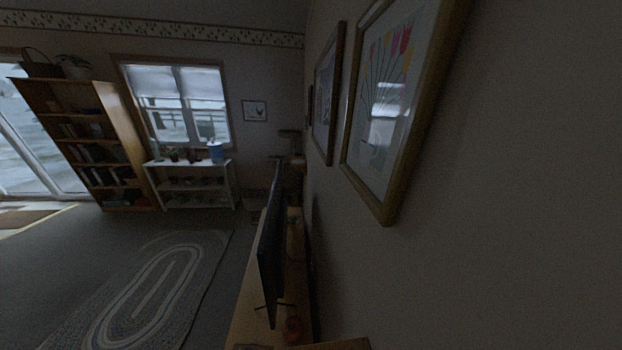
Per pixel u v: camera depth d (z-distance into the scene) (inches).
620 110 2.51
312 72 46.11
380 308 10.14
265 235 22.24
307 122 54.46
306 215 72.64
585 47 2.82
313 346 11.19
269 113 89.01
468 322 4.89
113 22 64.92
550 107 3.26
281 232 34.19
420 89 5.70
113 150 80.14
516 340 3.77
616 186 2.55
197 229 84.67
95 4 59.25
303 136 91.07
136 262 64.86
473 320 4.75
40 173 90.71
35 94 66.83
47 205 94.80
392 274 8.91
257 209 101.09
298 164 65.03
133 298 52.99
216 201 102.66
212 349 43.39
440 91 5.86
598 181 2.72
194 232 81.78
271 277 25.92
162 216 92.27
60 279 56.98
